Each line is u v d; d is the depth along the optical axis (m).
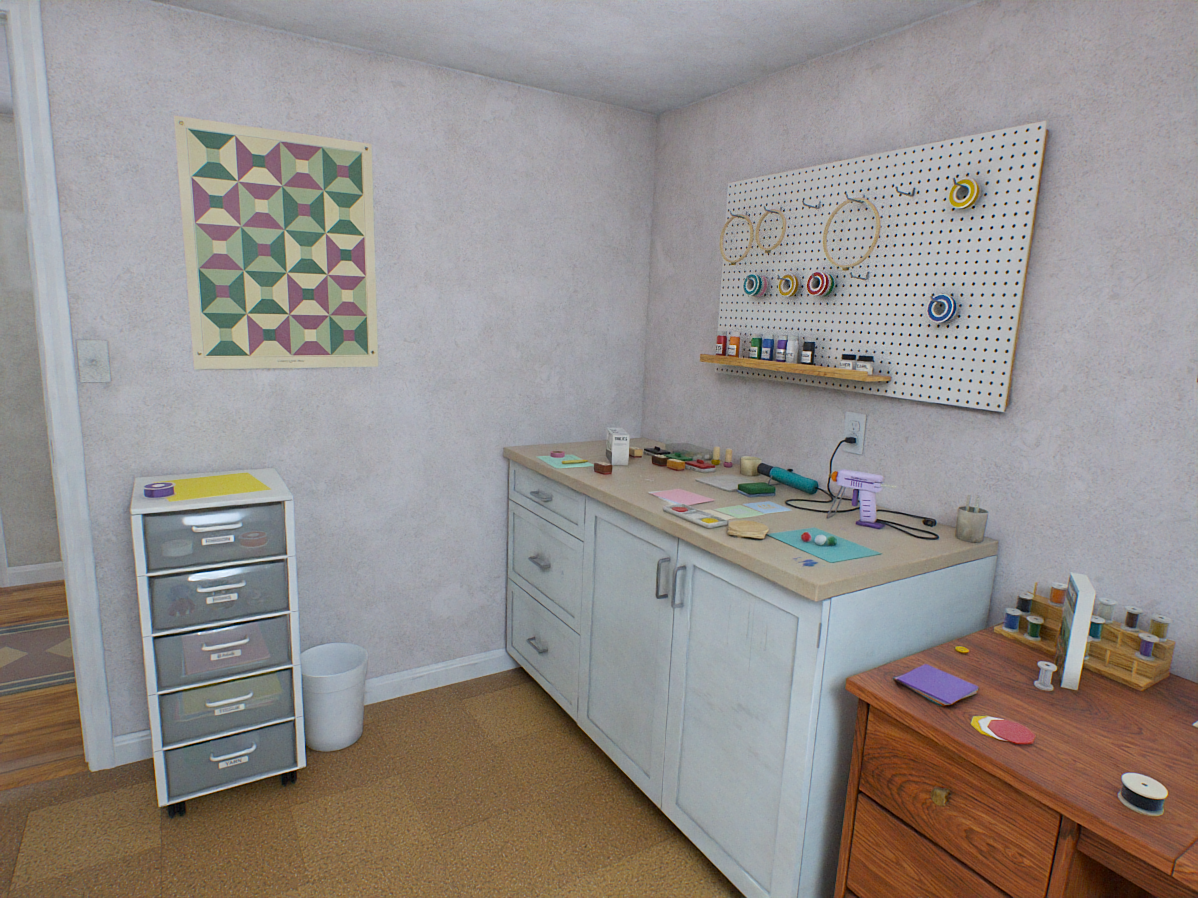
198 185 1.928
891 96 1.812
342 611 2.364
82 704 2.011
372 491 2.343
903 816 1.241
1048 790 0.995
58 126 1.751
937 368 1.715
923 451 1.803
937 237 1.692
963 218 1.634
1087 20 1.422
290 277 2.089
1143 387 1.384
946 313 1.652
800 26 1.799
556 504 2.255
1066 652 1.279
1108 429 1.441
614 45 1.982
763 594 1.466
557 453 2.339
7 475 3.235
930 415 1.780
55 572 3.390
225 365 2.043
